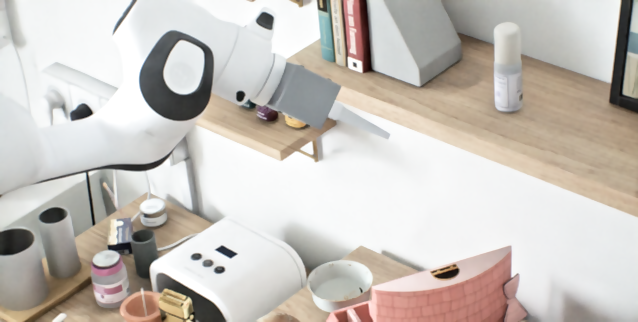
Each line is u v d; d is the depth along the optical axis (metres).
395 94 2.122
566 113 2.048
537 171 1.974
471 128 2.038
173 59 1.871
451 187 2.413
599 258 2.268
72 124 1.924
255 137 2.477
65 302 2.701
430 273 2.072
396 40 2.115
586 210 2.241
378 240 2.595
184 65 1.875
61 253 2.707
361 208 2.586
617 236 2.224
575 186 1.942
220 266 2.596
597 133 2.004
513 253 2.387
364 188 2.556
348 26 2.148
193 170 2.866
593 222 2.243
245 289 2.562
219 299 2.539
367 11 2.128
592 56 2.101
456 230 2.451
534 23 2.143
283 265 2.608
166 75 1.859
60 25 2.941
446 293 2.059
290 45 2.515
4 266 2.621
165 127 1.879
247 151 2.726
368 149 2.504
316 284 2.468
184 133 1.917
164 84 1.853
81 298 2.706
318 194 2.647
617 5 2.033
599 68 2.102
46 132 1.893
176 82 1.862
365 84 2.150
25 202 2.961
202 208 2.904
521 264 2.386
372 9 2.118
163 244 2.814
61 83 2.942
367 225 2.596
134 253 2.714
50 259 2.718
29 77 3.103
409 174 2.465
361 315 2.316
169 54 1.870
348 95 2.152
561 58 2.140
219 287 2.555
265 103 1.975
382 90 2.133
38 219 2.688
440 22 2.147
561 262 2.325
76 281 2.723
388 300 2.061
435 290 2.051
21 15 3.016
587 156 1.963
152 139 1.905
